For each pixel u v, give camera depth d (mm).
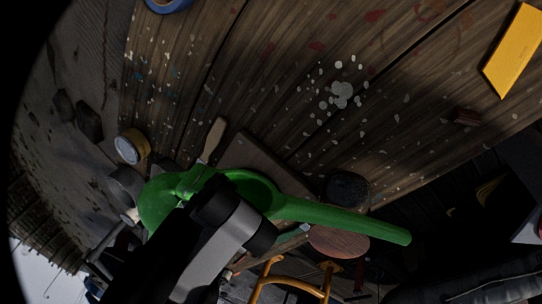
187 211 92
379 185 377
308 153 367
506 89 211
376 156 339
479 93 232
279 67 278
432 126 282
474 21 179
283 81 291
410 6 191
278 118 334
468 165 1094
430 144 301
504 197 1023
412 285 1316
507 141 479
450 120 268
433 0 179
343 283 2443
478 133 267
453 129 276
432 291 1173
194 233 89
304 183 403
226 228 56
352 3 205
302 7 219
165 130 408
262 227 62
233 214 56
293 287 2903
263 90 307
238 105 333
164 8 217
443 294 1112
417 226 1519
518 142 431
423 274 1340
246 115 343
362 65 253
